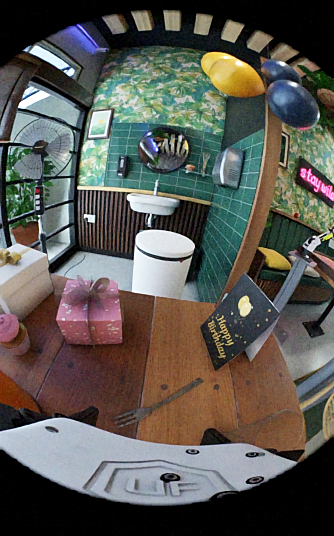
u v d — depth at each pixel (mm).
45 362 167
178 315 328
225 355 208
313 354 803
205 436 60
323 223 1526
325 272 723
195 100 1097
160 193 1633
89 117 1227
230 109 987
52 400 116
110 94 1075
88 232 1914
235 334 211
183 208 1698
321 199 1350
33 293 251
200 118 1212
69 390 142
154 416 135
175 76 925
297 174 1294
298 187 1392
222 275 1073
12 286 191
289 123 330
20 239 1484
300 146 1108
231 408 143
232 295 252
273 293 1441
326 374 258
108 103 1144
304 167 1219
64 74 447
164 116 1234
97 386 163
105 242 1950
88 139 1358
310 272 1309
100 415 122
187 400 162
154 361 222
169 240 878
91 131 1313
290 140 1114
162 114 1223
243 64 212
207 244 1580
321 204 1405
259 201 716
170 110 1192
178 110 1185
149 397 163
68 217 1836
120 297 256
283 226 1559
